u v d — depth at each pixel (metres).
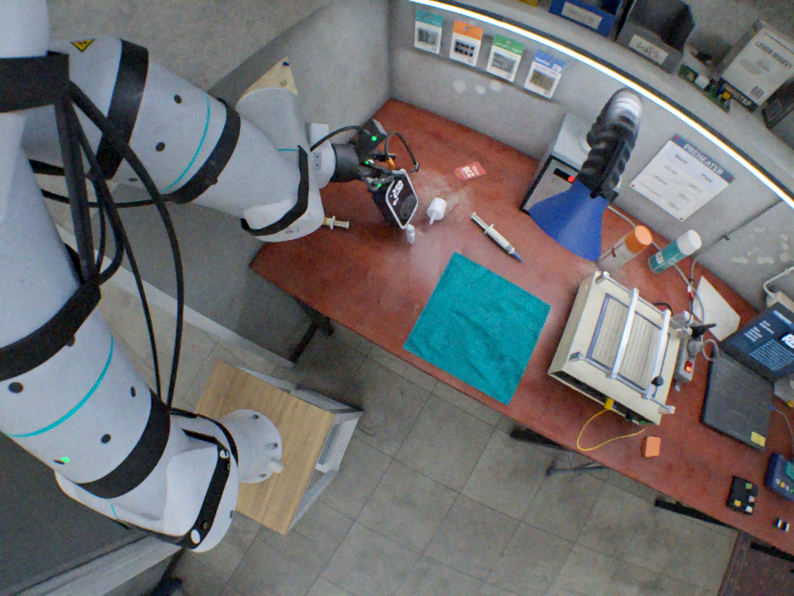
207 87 0.413
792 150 0.312
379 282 0.764
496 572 1.156
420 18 0.640
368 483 1.306
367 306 0.746
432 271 0.773
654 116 0.562
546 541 1.195
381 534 1.230
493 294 0.753
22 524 0.590
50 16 0.175
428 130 0.920
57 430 0.128
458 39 0.649
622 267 0.780
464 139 0.909
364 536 1.226
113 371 0.169
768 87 0.285
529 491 1.280
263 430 0.610
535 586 1.120
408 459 1.340
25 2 0.058
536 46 0.584
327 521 1.247
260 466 0.563
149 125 0.183
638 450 0.626
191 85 0.219
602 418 0.657
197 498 0.241
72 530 0.724
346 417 0.862
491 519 1.244
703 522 1.144
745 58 0.282
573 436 0.647
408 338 0.721
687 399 0.659
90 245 0.138
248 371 0.811
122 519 0.229
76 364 0.136
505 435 1.367
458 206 0.831
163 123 0.193
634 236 0.625
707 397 0.644
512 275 0.770
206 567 1.140
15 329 0.099
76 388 0.136
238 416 0.613
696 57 0.376
